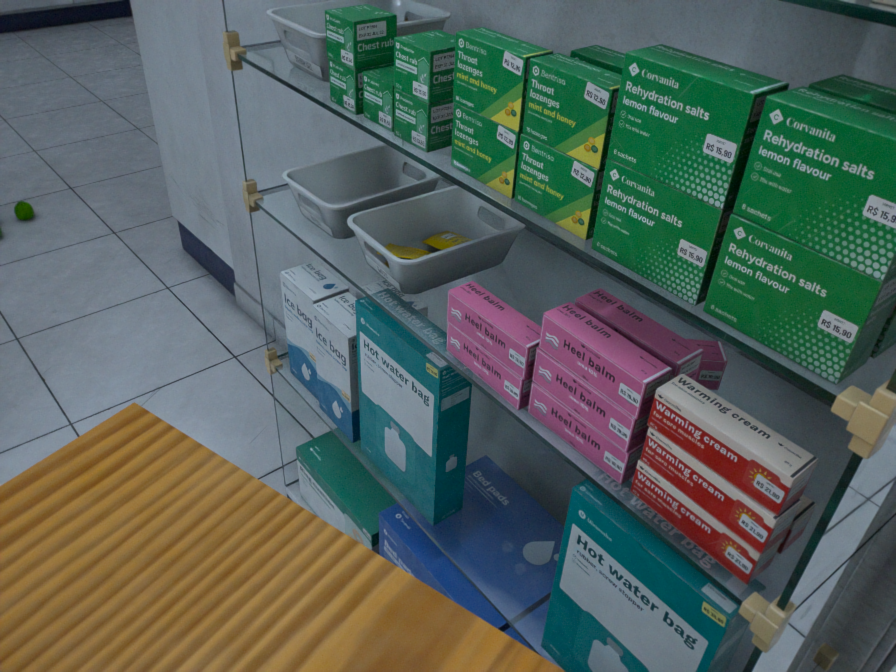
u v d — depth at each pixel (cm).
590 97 52.1
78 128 309.5
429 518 97.1
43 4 417.2
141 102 336.5
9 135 301.1
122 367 186.7
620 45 79.4
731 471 53.8
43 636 44.3
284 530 51.2
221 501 53.0
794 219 42.7
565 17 84.0
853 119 39.0
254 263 191.9
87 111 325.3
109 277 219.5
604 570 69.3
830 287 42.3
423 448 91.4
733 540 55.8
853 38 61.0
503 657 44.2
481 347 72.6
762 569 56.9
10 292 211.4
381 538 114.3
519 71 56.7
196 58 175.2
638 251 52.7
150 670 42.8
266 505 52.9
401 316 89.8
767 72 67.7
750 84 43.2
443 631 45.4
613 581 68.8
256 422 172.5
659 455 59.1
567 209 57.6
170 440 57.7
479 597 100.7
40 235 237.7
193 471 55.2
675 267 50.5
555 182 57.7
